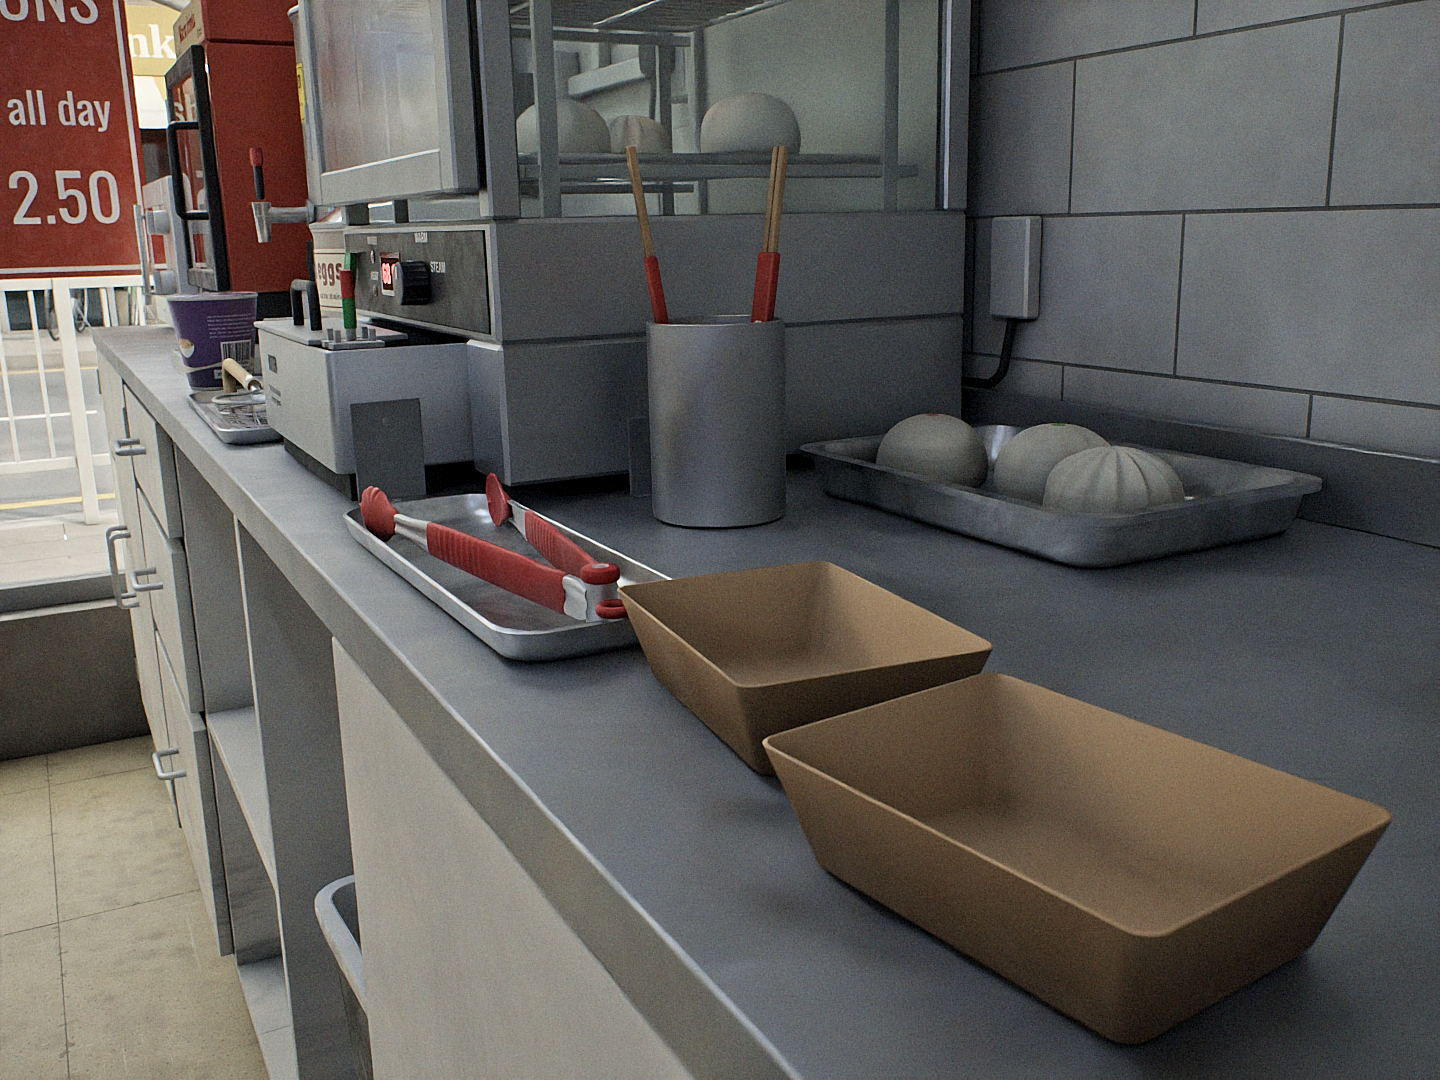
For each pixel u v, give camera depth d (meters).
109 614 2.751
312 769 1.194
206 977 1.903
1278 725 0.440
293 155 1.843
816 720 0.401
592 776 0.412
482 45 0.746
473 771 0.454
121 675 2.786
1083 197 0.866
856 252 0.889
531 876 0.420
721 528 0.745
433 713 0.495
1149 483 0.665
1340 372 0.713
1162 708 0.458
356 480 0.830
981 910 0.289
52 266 2.652
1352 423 0.711
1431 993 0.288
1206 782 0.332
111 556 2.302
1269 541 0.688
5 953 1.979
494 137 0.759
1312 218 0.716
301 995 1.232
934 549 0.687
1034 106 0.896
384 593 0.627
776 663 0.511
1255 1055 0.268
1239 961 0.278
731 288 0.850
